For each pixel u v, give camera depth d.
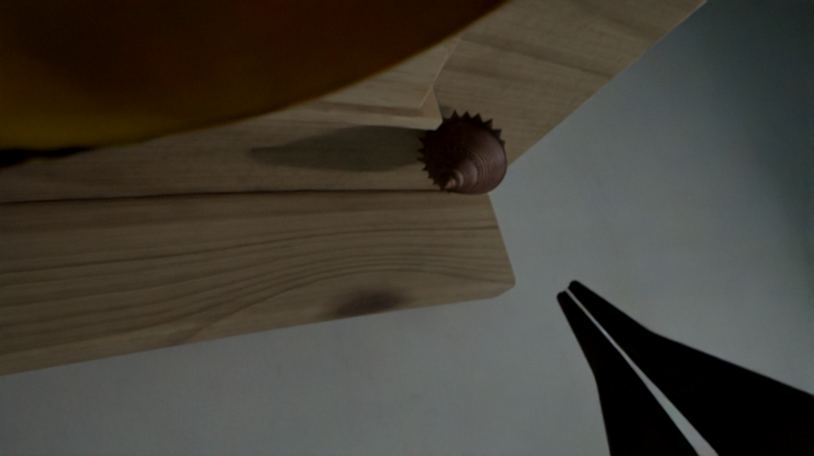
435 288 0.236
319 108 0.137
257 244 0.196
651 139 0.383
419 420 0.249
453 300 0.255
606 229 0.339
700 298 0.387
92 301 0.165
